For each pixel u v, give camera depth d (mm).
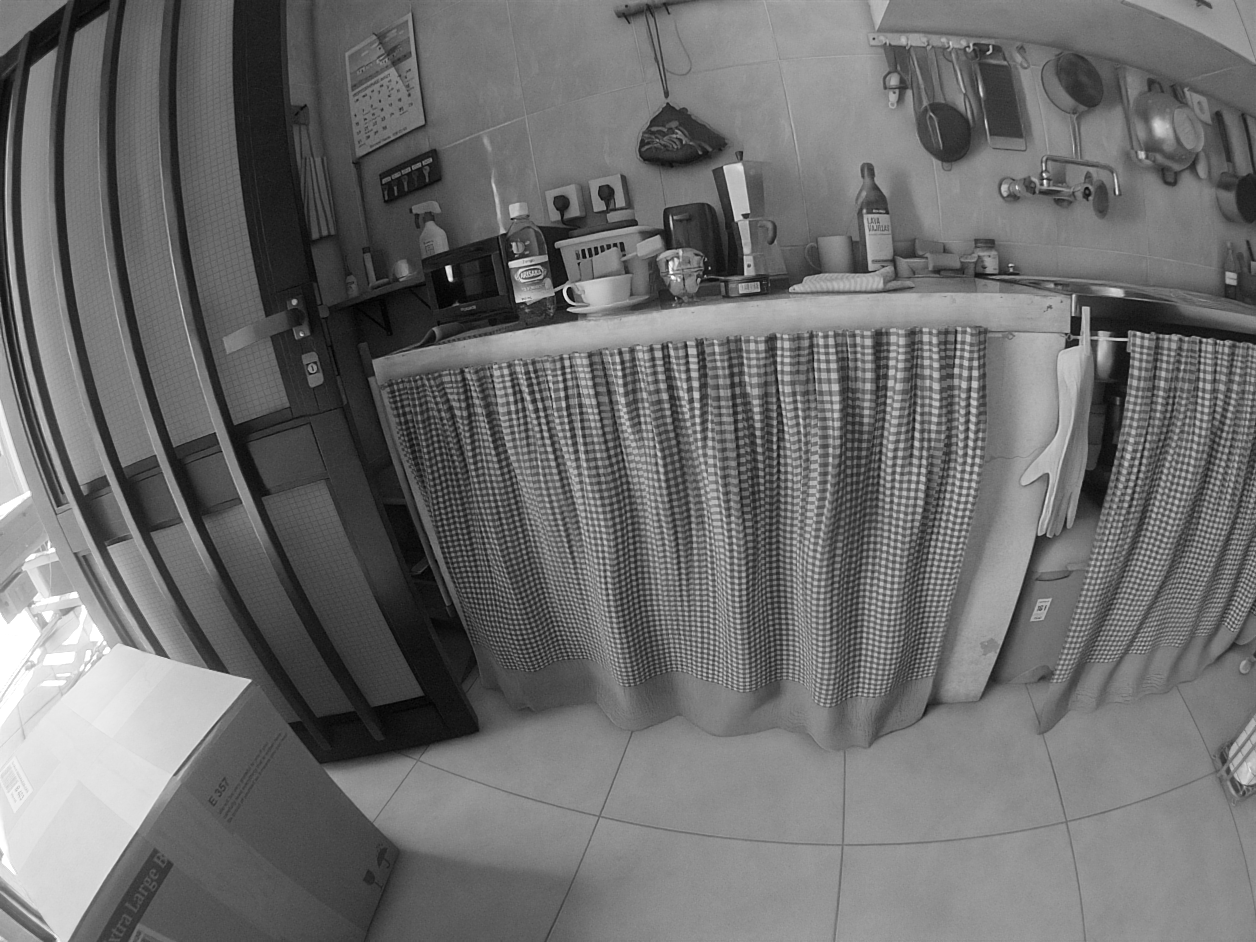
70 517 570
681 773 854
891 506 689
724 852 672
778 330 670
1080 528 656
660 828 743
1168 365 418
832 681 778
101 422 550
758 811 737
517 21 961
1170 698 532
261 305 644
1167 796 359
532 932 563
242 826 410
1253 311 395
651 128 941
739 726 917
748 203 872
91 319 519
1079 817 456
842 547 705
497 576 972
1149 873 260
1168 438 465
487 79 1056
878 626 748
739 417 695
